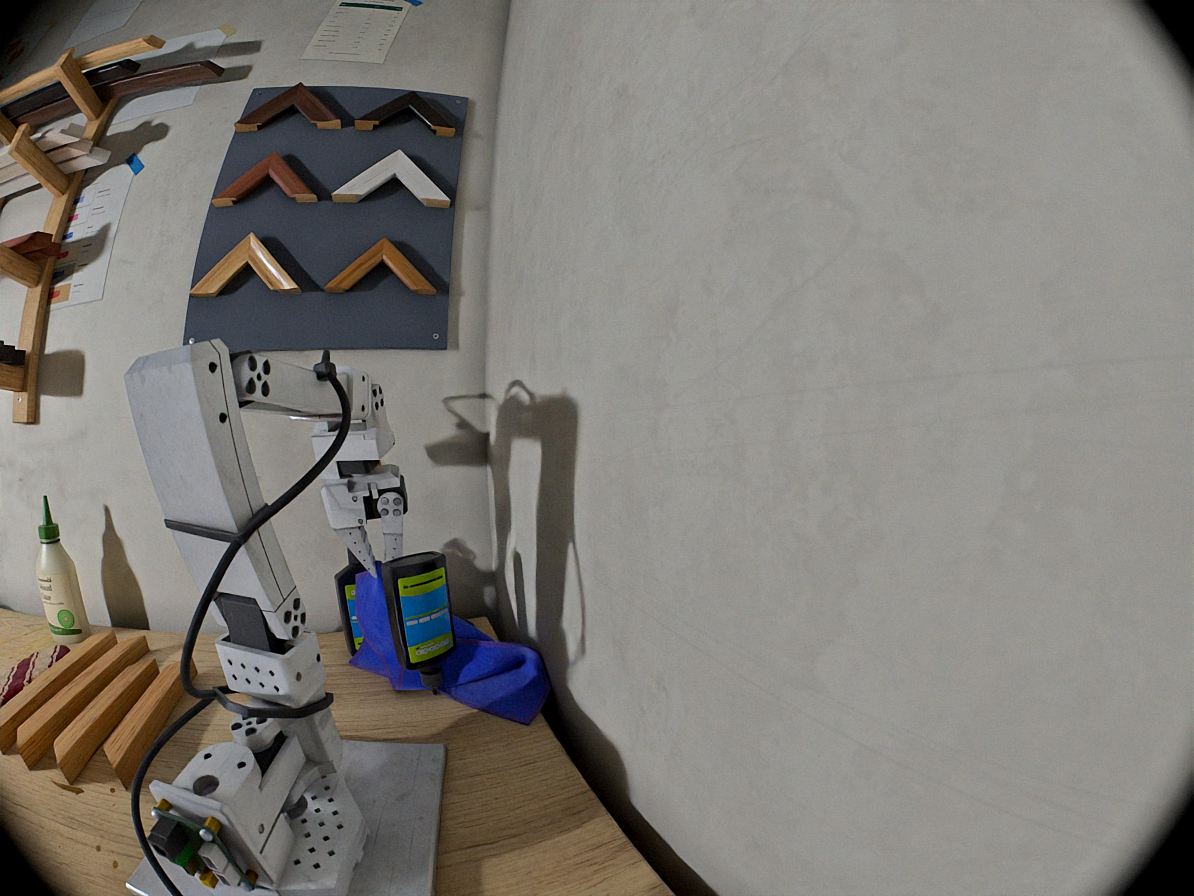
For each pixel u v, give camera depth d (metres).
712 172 0.121
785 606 0.103
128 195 0.244
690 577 0.143
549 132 0.272
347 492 0.272
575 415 0.236
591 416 0.216
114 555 0.253
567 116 0.238
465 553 0.465
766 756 0.100
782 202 0.097
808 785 0.083
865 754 0.070
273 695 0.131
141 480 0.282
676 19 0.122
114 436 0.263
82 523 0.230
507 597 0.421
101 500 0.249
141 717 0.125
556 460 0.266
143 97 0.217
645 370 0.168
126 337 0.269
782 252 0.100
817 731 0.085
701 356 0.136
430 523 0.448
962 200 0.052
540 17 0.308
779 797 0.091
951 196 0.054
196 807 0.058
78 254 0.212
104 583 0.240
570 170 0.235
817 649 0.091
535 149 0.304
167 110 0.249
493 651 0.309
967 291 0.056
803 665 0.094
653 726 0.163
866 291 0.078
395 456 0.432
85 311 0.231
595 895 0.109
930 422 0.067
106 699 0.118
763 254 0.107
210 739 0.156
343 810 0.126
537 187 0.297
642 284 0.167
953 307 0.059
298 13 0.318
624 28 0.161
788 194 0.095
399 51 0.408
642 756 0.171
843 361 0.087
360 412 0.242
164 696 0.160
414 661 0.262
